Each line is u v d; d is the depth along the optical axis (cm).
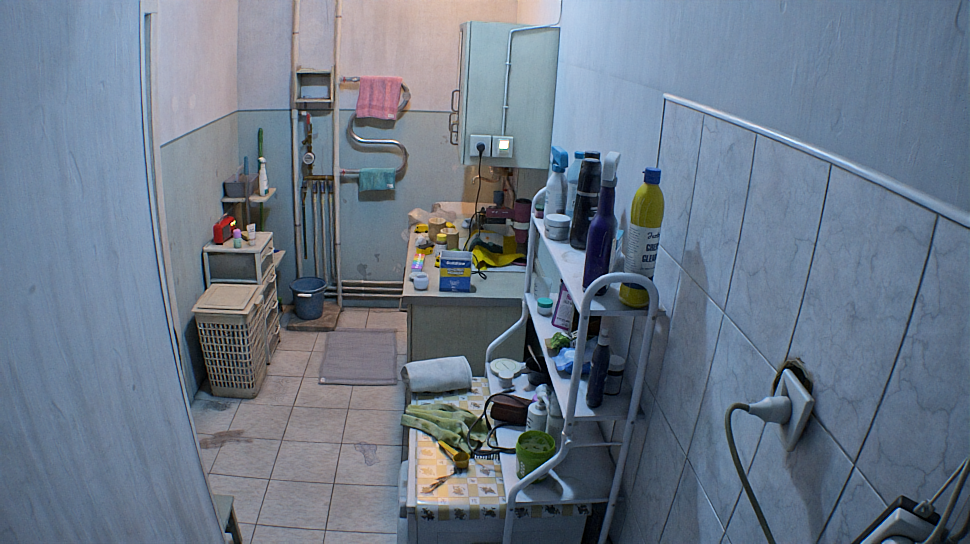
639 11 140.8
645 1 136.1
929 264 49.0
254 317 310.6
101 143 115.6
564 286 168.2
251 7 352.8
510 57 239.8
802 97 73.8
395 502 254.7
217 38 322.8
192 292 313.9
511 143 249.8
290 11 356.6
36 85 87.9
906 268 52.7
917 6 48.9
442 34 370.7
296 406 316.2
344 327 402.7
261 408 310.7
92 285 114.5
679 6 115.6
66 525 95.1
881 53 55.8
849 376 61.9
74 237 106.4
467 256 254.9
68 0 93.8
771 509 75.8
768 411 70.9
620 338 156.2
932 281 48.5
